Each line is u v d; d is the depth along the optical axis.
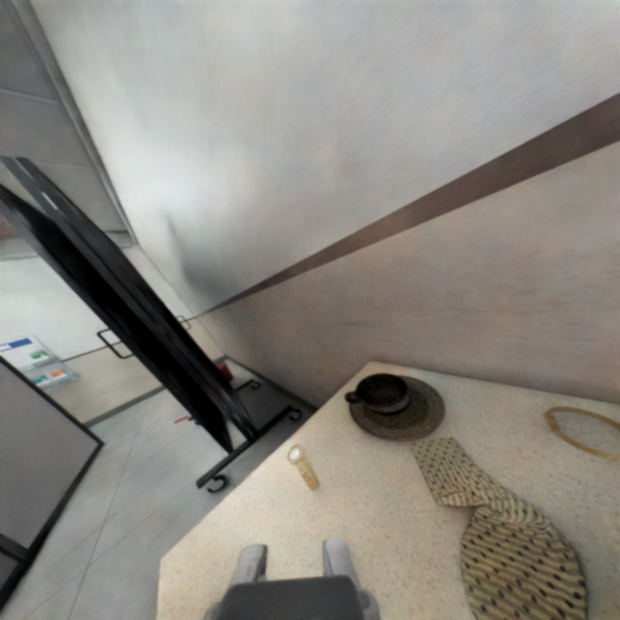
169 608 0.181
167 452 1.345
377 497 0.212
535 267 0.210
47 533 1.002
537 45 0.144
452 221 0.235
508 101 0.165
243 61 0.297
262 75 0.290
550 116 0.156
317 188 0.334
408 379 0.371
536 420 0.235
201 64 0.352
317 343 0.676
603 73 0.134
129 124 0.708
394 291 0.346
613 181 0.153
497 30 0.151
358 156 0.264
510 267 0.223
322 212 0.355
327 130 0.272
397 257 0.307
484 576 0.141
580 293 0.198
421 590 0.146
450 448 0.232
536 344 0.248
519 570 0.139
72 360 2.294
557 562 0.134
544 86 0.151
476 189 0.207
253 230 0.546
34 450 1.245
